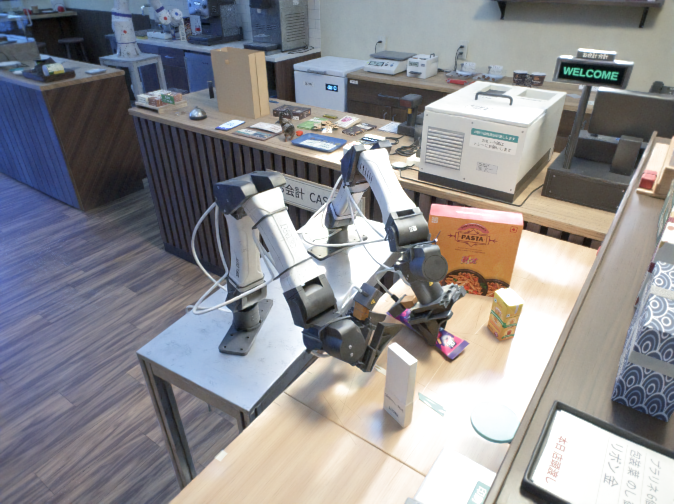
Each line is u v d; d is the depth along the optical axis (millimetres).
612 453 421
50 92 3036
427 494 609
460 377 968
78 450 1790
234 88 2326
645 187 890
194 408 1954
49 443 1817
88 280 2733
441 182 1647
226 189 862
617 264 690
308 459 813
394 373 830
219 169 2286
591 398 482
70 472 1714
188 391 1039
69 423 1894
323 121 2132
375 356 940
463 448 829
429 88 3157
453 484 620
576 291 1213
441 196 1631
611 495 388
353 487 769
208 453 1776
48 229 3249
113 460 1754
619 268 681
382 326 919
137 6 5325
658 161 1010
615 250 723
